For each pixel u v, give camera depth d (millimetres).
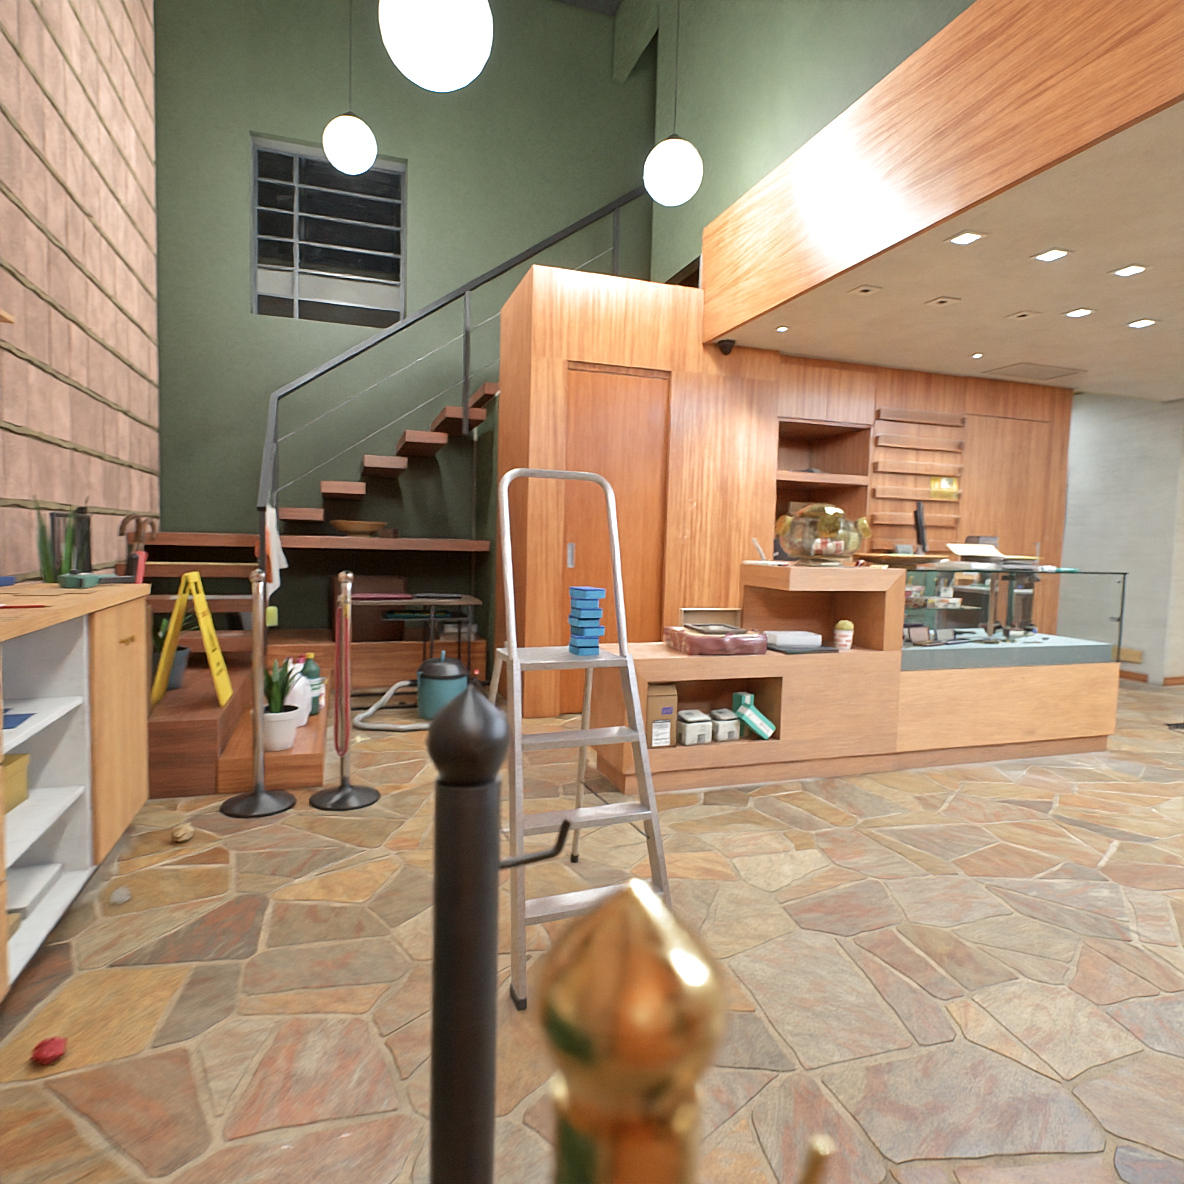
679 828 2843
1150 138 2261
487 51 2018
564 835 568
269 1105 1421
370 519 6006
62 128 3580
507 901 2240
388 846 2609
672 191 3790
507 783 3307
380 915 2137
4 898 1551
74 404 3756
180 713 3124
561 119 6265
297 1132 1362
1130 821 3045
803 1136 1381
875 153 3172
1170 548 6124
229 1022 1657
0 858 1532
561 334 4401
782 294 3838
